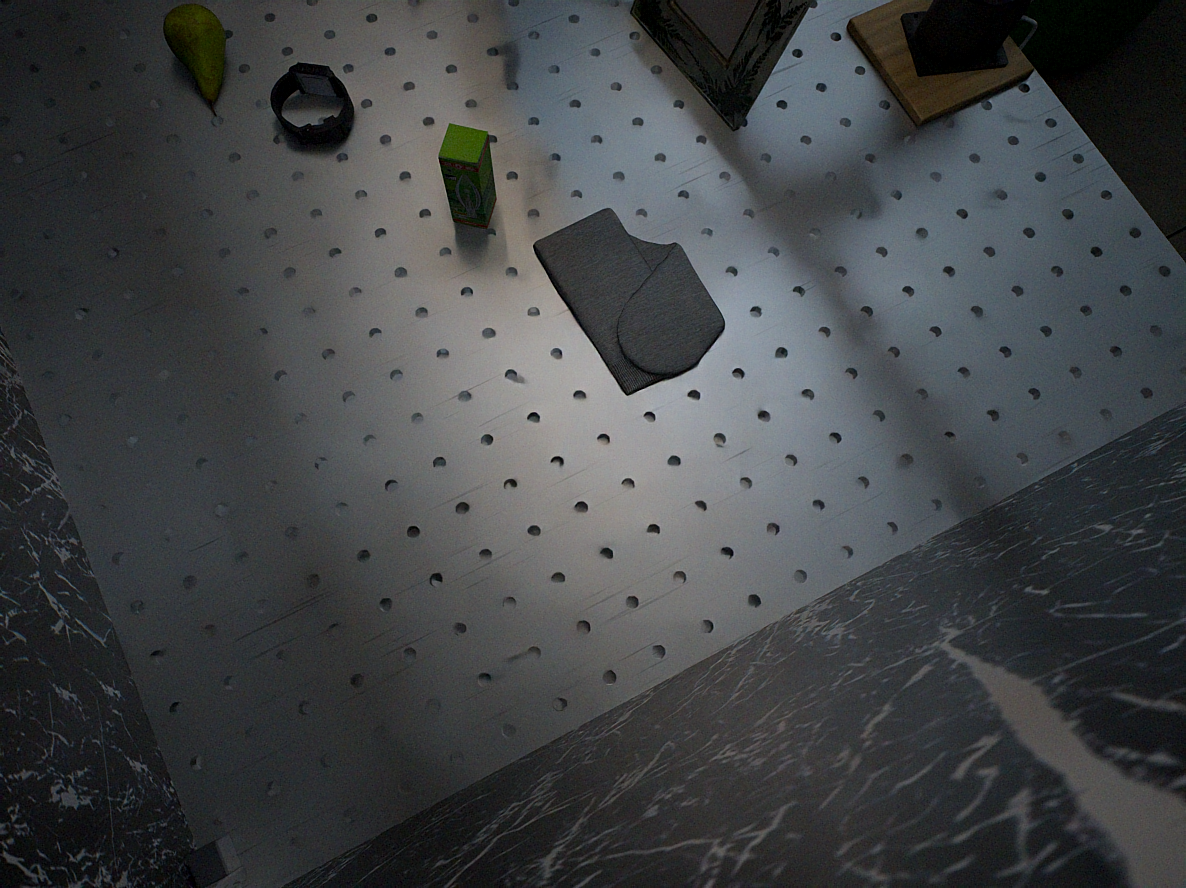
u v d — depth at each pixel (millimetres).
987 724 192
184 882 617
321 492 734
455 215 792
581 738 592
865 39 857
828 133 842
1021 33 1869
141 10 862
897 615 411
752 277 798
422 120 835
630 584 720
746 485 757
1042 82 863
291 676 693
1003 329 790
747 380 771
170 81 840
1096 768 143
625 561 725
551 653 703
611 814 300
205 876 628
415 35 861
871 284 799
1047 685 197
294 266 790
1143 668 177
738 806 229
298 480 737
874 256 807
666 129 839
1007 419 767
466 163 700
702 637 709
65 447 740
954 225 818
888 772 194
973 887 125
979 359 781
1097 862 115
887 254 808
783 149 836
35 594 611
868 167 832
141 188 808
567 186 819
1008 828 138
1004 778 158
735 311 788
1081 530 381
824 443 757
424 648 702
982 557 457
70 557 687
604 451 750
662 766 339
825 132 842
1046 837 129
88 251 789
